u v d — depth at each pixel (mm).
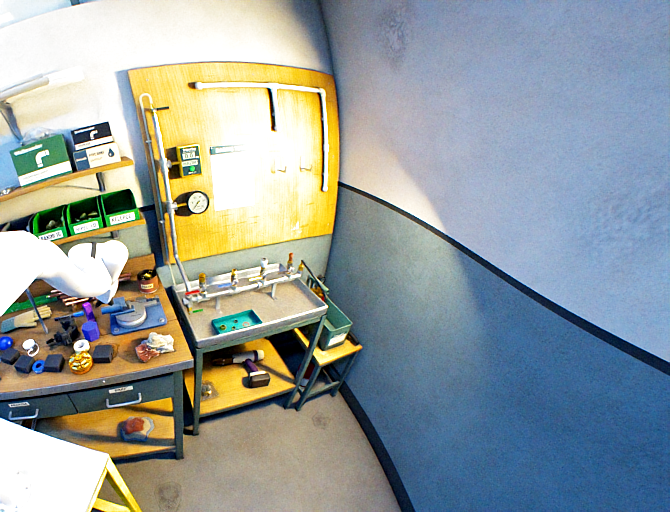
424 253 547
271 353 1457
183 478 1256
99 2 599
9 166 1002
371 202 797
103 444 1367
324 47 572
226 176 997
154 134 909
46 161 857
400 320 750
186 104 831
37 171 875
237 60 719
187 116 860
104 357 874
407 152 475
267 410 1408
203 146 929
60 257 545
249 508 1007
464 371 361
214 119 859
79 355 893
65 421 1547
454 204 334
